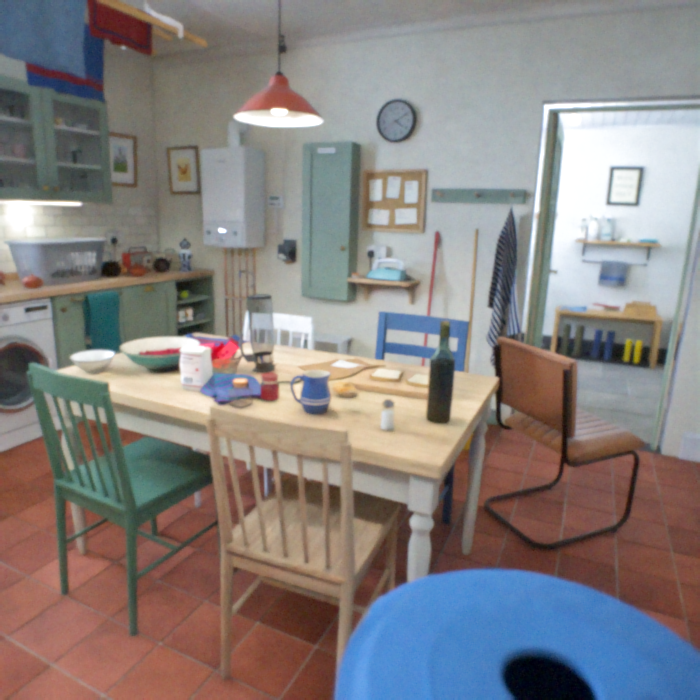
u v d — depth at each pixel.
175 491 1.760
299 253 3.993
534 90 3.069
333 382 1.903
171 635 1.699
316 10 3.132
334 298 3.773
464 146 3.312
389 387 1.793
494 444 3.286
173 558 2.093
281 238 4.033
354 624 1.777
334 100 3.618
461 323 2.181
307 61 3.642
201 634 1.709
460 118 3.286
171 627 1.733
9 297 2.807
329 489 1.775
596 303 5.519
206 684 1.520
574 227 5.457
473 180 3.332
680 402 3.079
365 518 1.607
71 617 1.754
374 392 1.805
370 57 3.447
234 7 3.107
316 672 1.577
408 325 2.311
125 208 4.173
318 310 4.025
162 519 2.363
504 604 0.838
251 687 1.521
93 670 1.547
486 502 2.528
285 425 1.232
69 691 1.470
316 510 1.644
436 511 2.499
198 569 2.033
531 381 2.215
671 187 5.001
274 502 1.683
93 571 1.993
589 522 2.427
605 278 5.348
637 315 5.133
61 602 1.821
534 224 5.622
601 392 4.357
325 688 1.521
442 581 0.905
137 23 2.495
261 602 1.867
